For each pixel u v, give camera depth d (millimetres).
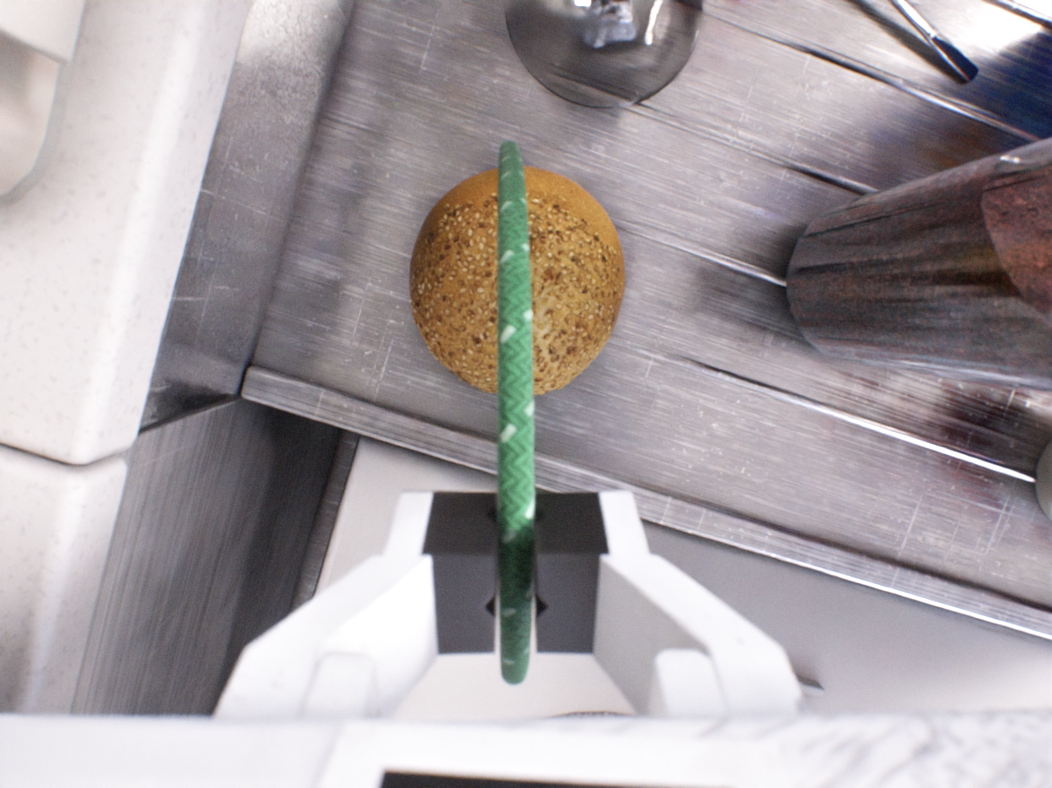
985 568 259
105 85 124
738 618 73
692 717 54
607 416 244
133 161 126
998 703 291
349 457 447
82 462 134
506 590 97
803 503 252
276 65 180
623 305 240
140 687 222
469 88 228
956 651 286
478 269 200
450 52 226
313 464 392
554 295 201
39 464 134
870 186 239
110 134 125
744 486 250
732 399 246
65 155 125
